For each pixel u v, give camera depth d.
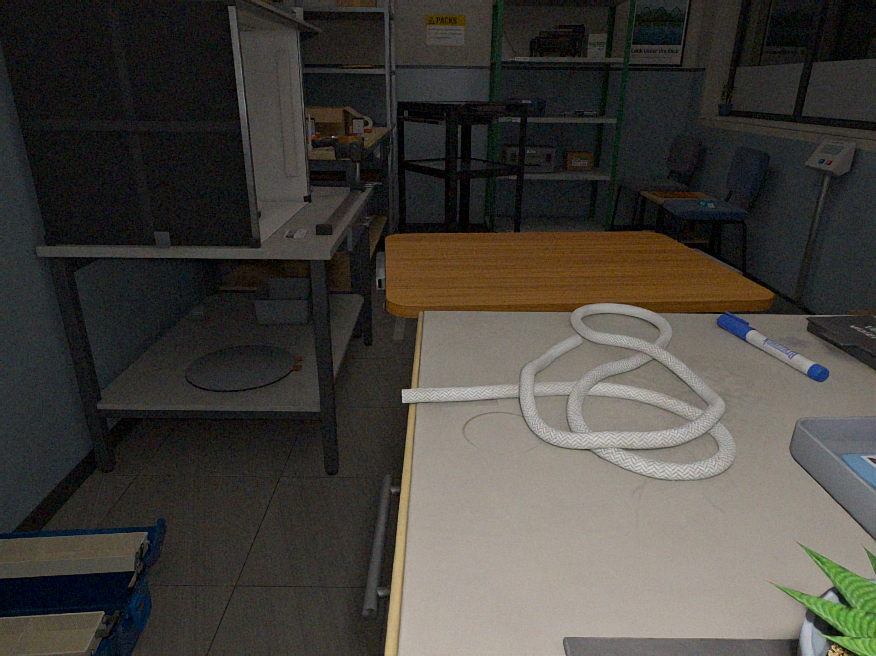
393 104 4.781
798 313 3.110
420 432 0.443
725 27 4.386
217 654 1.321
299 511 1.767
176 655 1.318
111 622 1.247
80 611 1.420
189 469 1.953
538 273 1.472
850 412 0.477
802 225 3.301
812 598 0.173
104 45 1.478
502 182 5.030
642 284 1.398
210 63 1.492
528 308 1.265
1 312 1.526
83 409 1.883
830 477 0.373
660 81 4.753
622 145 4.934
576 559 0.325
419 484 0.385
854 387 0.518
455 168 3.646
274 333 2.377
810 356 0.577
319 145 2.746
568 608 0.295
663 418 0.466
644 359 0.546
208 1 1.442
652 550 0.332
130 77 1.505
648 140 4.919
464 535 0.342
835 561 0.326
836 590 0.199
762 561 0.326
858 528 0.351
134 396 1.887
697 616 0.291
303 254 1.647
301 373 2.050
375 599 0.459
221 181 1.599
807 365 0.533
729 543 0.338
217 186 1.604
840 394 0.505
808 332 0.634
